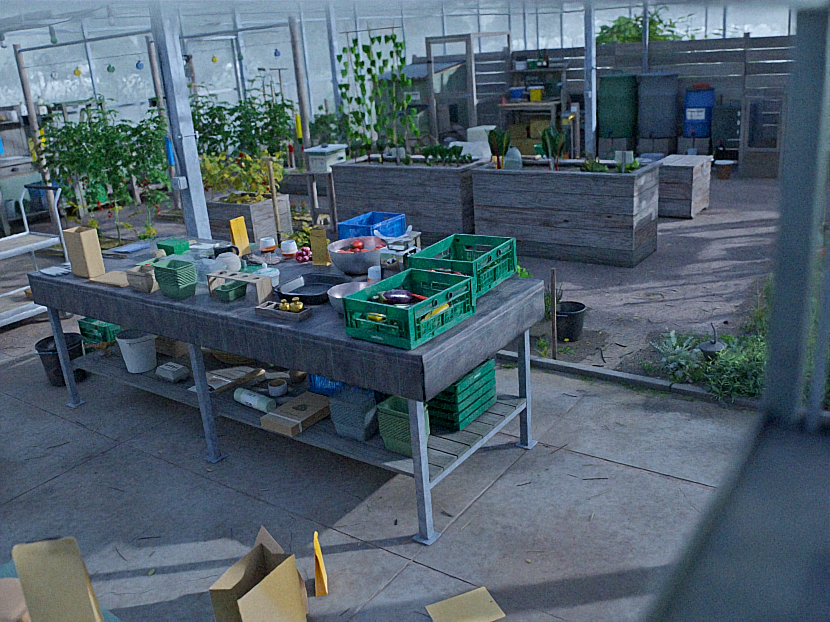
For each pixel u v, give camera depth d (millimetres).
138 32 6364
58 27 99
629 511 2918
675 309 4939
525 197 6204
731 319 4694
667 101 9566
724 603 468
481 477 3234
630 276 5653
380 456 2976
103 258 4206
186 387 3753
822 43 563
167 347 4155
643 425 3541
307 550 2848
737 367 3701
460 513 3004
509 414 3248
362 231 5251
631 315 4898
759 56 9211
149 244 4440
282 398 3549
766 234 6470
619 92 9851
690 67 9734
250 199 6173
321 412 3314
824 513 544
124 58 23599
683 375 3997
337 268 3624
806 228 612
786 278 634
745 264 5723
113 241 7996
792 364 653
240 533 2982
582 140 10409
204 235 4638
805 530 528
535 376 4145
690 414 3602
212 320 3146
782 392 666
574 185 5917
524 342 3272
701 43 9560
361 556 2790
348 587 2632
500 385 4075
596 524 2858
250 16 118
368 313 2645
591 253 6016
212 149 8582
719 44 9437
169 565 2820
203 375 3418
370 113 9163
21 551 1597
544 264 6132
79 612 1649
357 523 2989
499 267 3340
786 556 504
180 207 9469
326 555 2811
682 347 4346
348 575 2693
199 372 3397
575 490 3084
